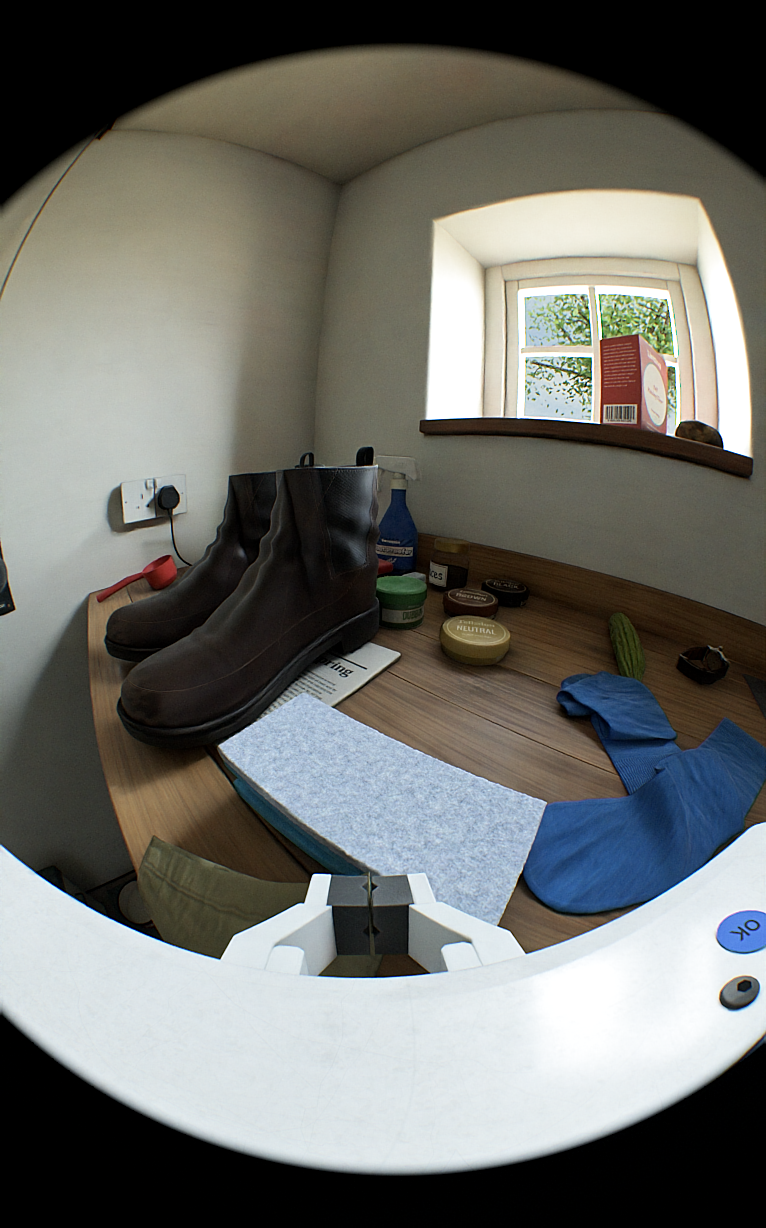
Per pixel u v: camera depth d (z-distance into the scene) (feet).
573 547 1.613
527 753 0.715
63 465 1.188
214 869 0.308
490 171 0.751
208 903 0.270
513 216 1.050
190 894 0.285
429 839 0.377
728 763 0.543
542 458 1.573
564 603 1.672
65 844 1.366
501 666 1.096
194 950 0.219
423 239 1.368
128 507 1.598
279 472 0.845
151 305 1.135
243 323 1.734
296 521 0.863
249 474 1.028
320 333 2.271
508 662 1.120
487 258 1.685
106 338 1.029
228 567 1.068
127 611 0.884
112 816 1.836
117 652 0.839
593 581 1.531
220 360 1.760
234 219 1.079
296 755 0.510
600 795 0.569
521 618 1.495
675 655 1.157
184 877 0.308
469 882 0.312
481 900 0.286
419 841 0.374
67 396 1.017
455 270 1.625
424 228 1.311
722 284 0.504
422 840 0.375
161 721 0.567
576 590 1.607
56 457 1.127
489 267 1.825
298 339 2.150
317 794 0.439
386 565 1.798
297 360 2.240
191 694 0.620
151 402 1.518
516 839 0.368
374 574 1.122
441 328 1.762
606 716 0.744
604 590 1.502
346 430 2.420
